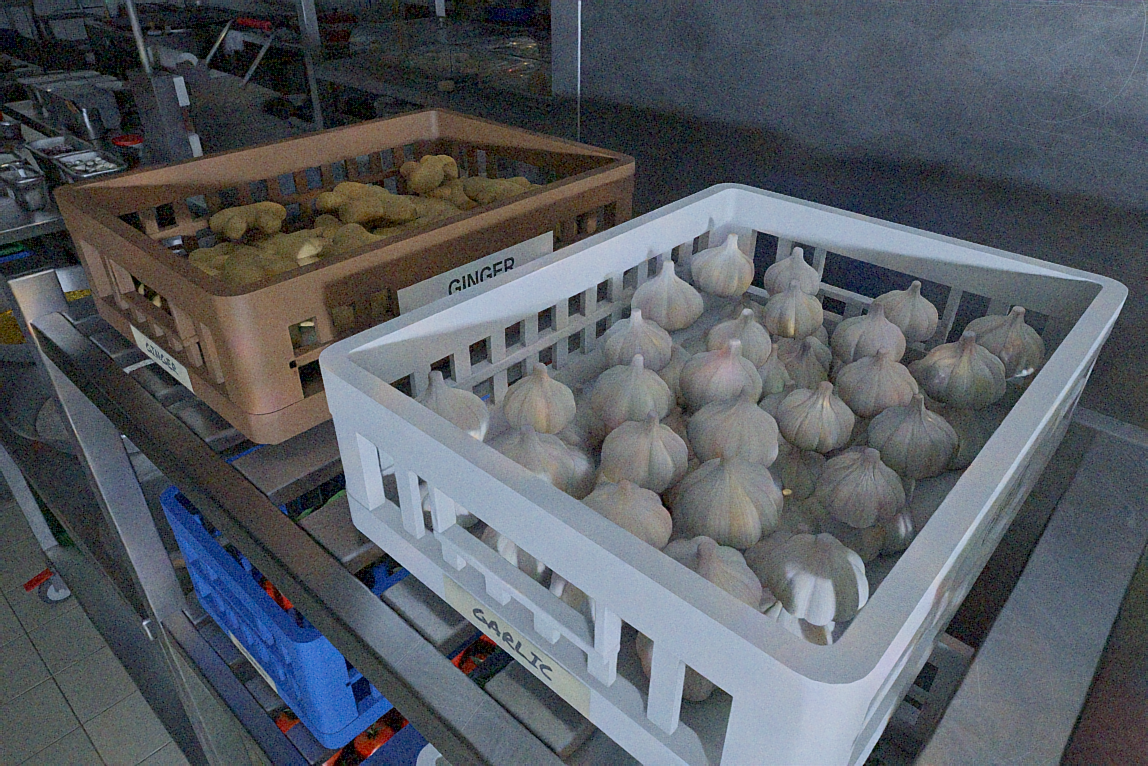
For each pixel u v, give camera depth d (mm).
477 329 463
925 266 544
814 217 587
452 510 371
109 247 557
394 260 525
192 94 2528
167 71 2570
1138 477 501
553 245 646
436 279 561
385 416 357
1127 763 995
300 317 486
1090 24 716
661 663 291
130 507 812
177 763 1738
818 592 312
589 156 718
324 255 602
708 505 351
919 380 474
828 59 893
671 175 1112
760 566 380
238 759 1074
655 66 1056
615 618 305
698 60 1008
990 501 310
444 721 350
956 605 377
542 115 1691
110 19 6429
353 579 421
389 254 520
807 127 943
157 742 1781
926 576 267
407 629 393
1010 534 977
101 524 1146
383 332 414
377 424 366
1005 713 355
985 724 350
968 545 310
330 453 517
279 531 453
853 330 490
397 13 5255
